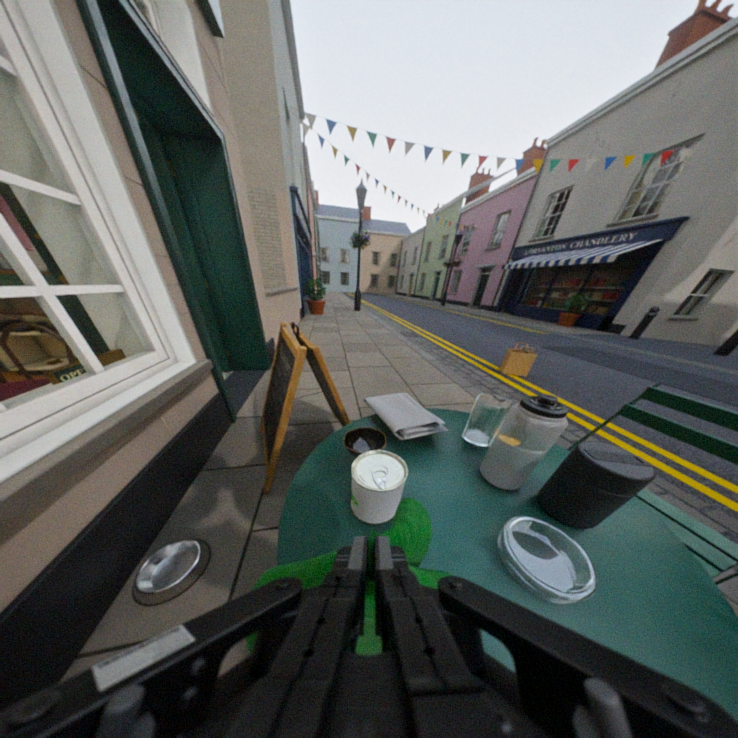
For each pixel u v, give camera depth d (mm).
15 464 491
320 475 413
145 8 1110
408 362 2872
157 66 954
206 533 845
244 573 736
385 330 4814
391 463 334
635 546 324
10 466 485
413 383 2254
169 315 992
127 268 845
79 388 671
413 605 60
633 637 237
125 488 717
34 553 498
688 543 545
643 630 242
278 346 1165
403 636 51
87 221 724
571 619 248
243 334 2134
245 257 1813
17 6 557
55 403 611
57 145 636
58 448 544
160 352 998
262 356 2286
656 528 352
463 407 1852
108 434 624
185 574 690
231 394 1846
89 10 631
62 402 627
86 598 584
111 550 654
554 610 254
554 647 53
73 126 673
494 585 273
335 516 342
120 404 732
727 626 249
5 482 452
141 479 764
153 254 869
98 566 617
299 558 288
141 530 757
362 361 2809
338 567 94
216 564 756
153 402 786
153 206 866
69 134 662
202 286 1821
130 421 693
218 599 674
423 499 378
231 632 58
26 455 515
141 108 1206
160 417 884
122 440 716
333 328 4715
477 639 66
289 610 69
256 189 4048
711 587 282
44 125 610
